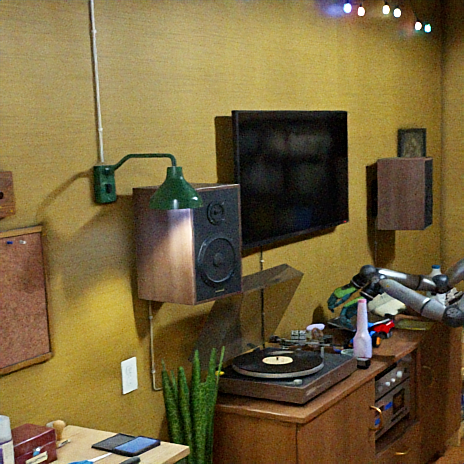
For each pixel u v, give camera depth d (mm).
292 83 3573
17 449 2123
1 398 2283
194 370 2617
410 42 4718
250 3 3246
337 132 3811
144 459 2239
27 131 2303
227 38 3123
